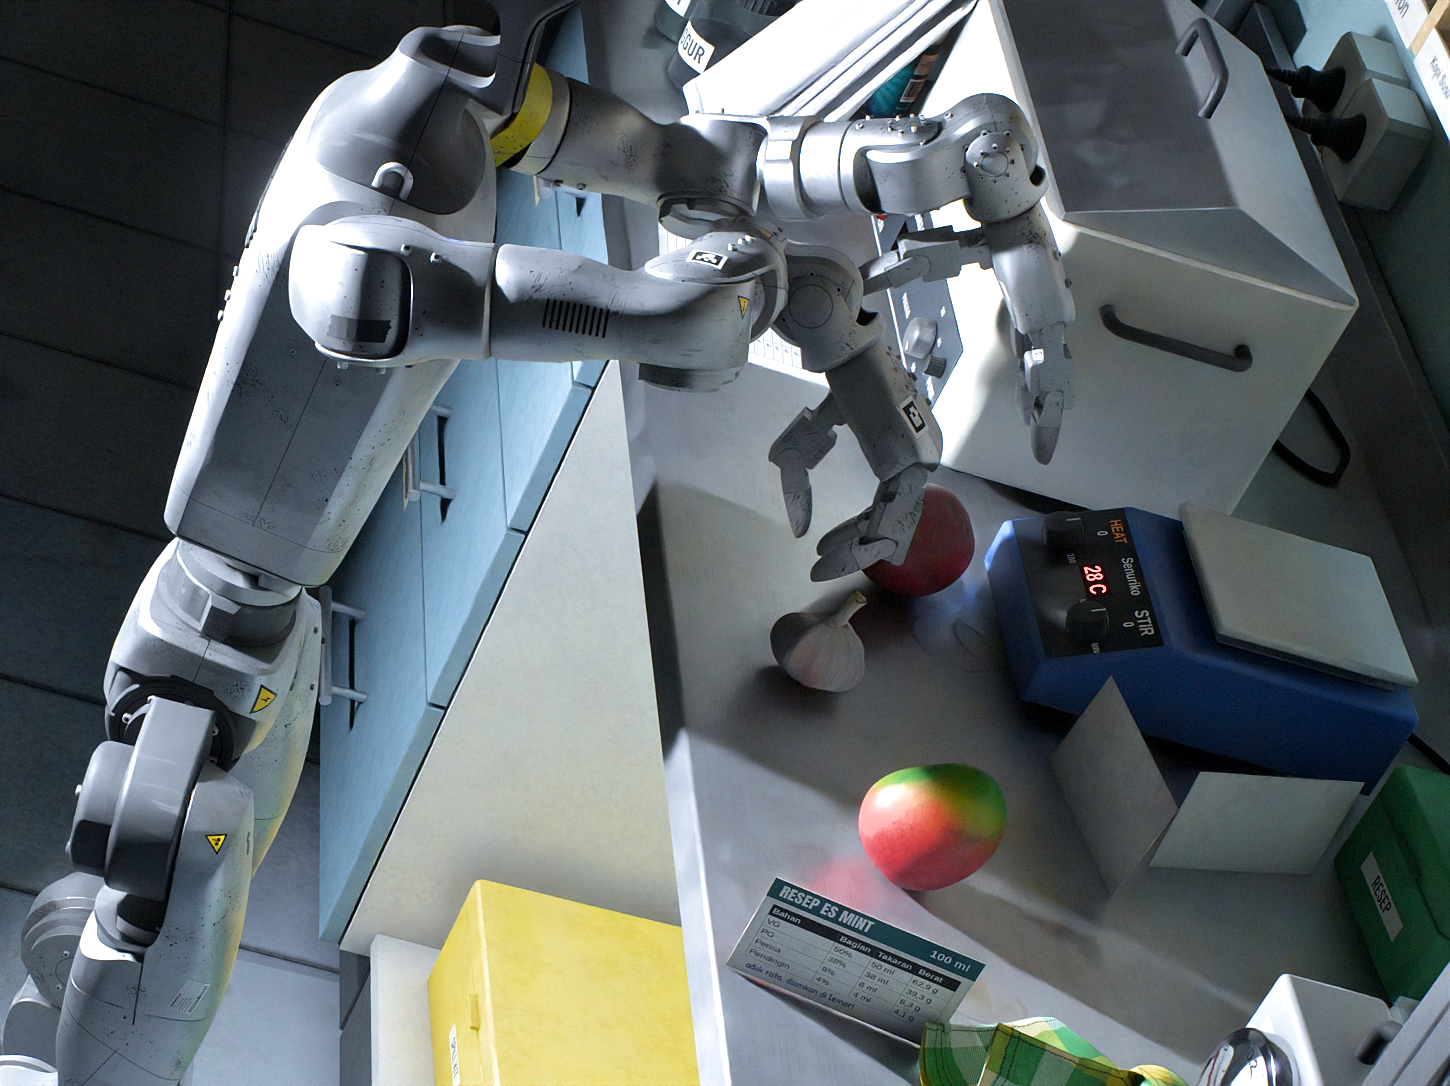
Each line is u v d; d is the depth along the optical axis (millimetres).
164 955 2419
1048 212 2497
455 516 3192
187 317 4204
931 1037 2083
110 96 4537
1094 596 2438
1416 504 2756
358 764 3304
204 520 2337
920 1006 2088
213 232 4369
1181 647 2389
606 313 2097
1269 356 2547
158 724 2408
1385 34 3071
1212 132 2569
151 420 4017
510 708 3113
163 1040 2469
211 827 2377
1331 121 2963
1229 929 2302
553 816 3184
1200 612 2432
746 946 2092
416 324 2115
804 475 2283
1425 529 2732
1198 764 2438
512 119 2358
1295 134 3140
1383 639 2441
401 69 2199
